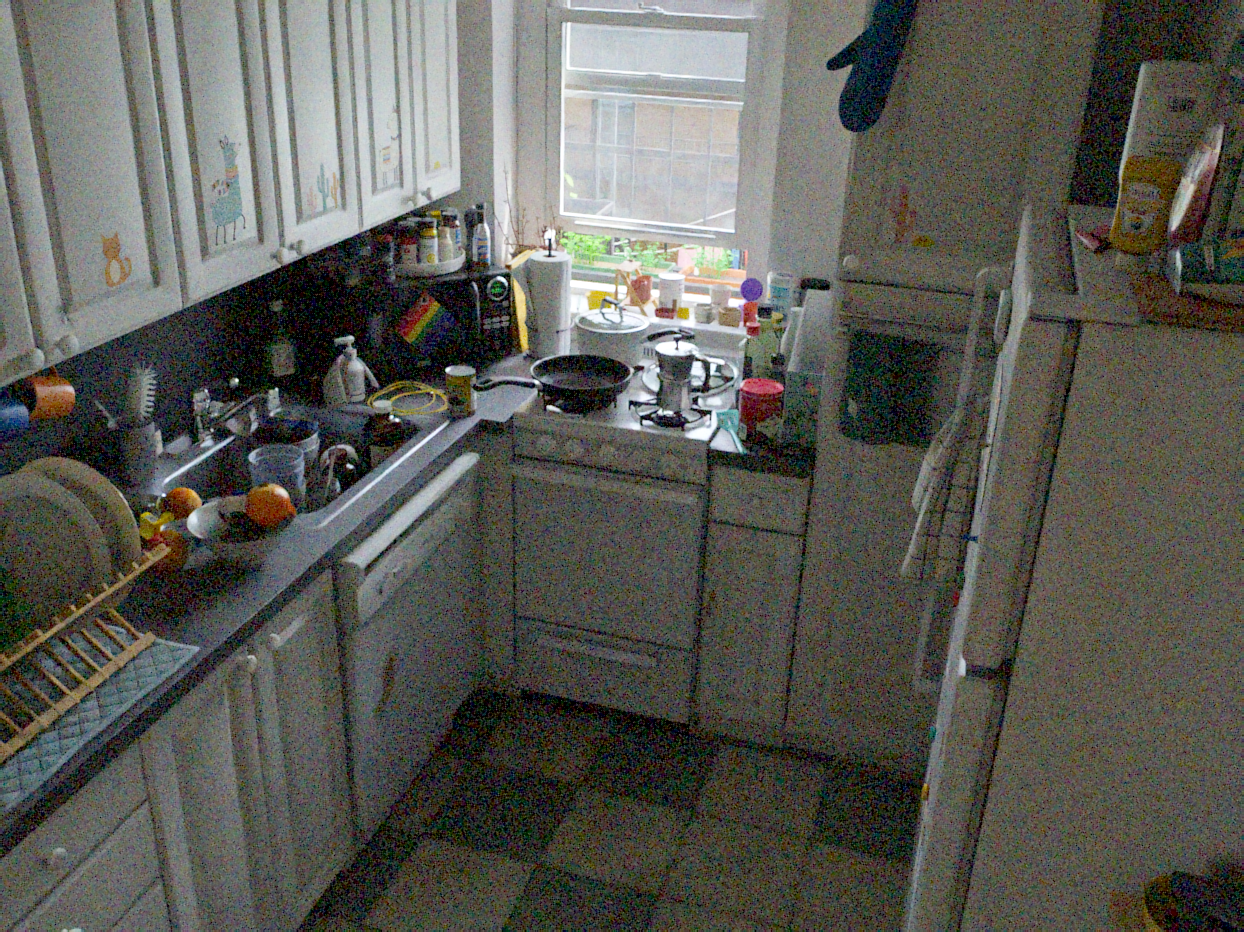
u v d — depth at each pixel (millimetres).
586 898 2747
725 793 3098
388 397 3087
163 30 2112
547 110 3511
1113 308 1371
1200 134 1719
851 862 2882
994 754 1653
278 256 2521
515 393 3144
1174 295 1442
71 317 2011
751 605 3044
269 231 2520
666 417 2970
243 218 2424
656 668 3111
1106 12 2821
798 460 2805
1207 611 1458
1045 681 1561
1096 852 1639
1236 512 1401
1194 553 1435
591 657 3221
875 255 2601
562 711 3397
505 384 2899
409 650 2780
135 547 1862
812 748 3264
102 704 1846
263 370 3144
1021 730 1600
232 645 2059
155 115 2126
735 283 3882
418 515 2635
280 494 2264
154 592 2166
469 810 3006
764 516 2933
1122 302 1395
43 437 2419
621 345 3167
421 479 2697
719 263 3940
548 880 2795
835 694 3073
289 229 2592
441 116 3209
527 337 3377
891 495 2810
